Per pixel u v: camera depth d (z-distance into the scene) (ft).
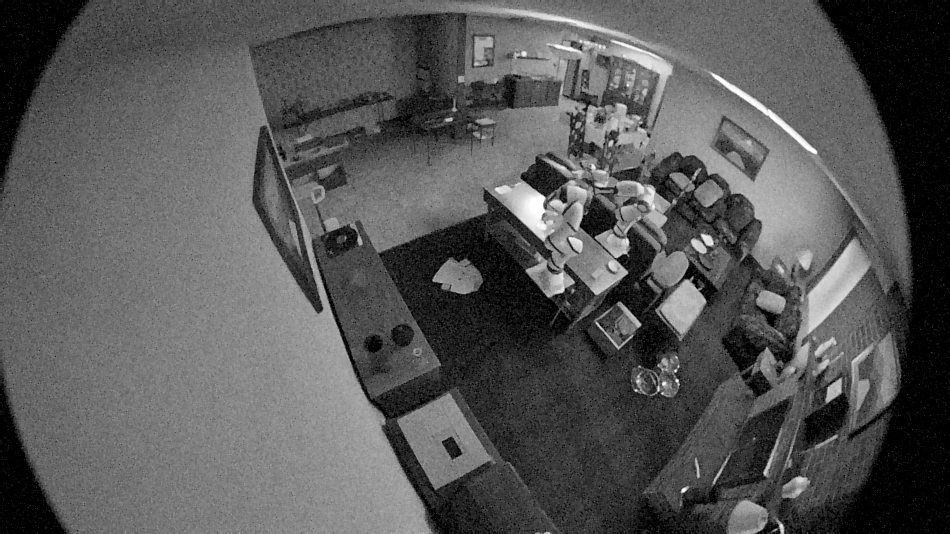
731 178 10.501
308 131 15.940
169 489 0.324
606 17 2.271
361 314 6.133
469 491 3.248
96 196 0.333
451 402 5.035
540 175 9.736
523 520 2.906
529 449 6.318
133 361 0.421
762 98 1.850
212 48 1.464
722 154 10.355
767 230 9.228
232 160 2.013
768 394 4.565
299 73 12.714
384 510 2.029
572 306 7.940
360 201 12.451
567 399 7.116
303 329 2.857
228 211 1.673
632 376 7.404
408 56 15.373
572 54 6.131
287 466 1.059
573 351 8.025
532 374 7.618
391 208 12.080
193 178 1.138
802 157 5.300
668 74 15.370
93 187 0.313
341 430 2.365
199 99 1.258
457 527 3.052
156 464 0.332
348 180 13.645
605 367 7.651
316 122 15.797
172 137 0.880
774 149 6.946
